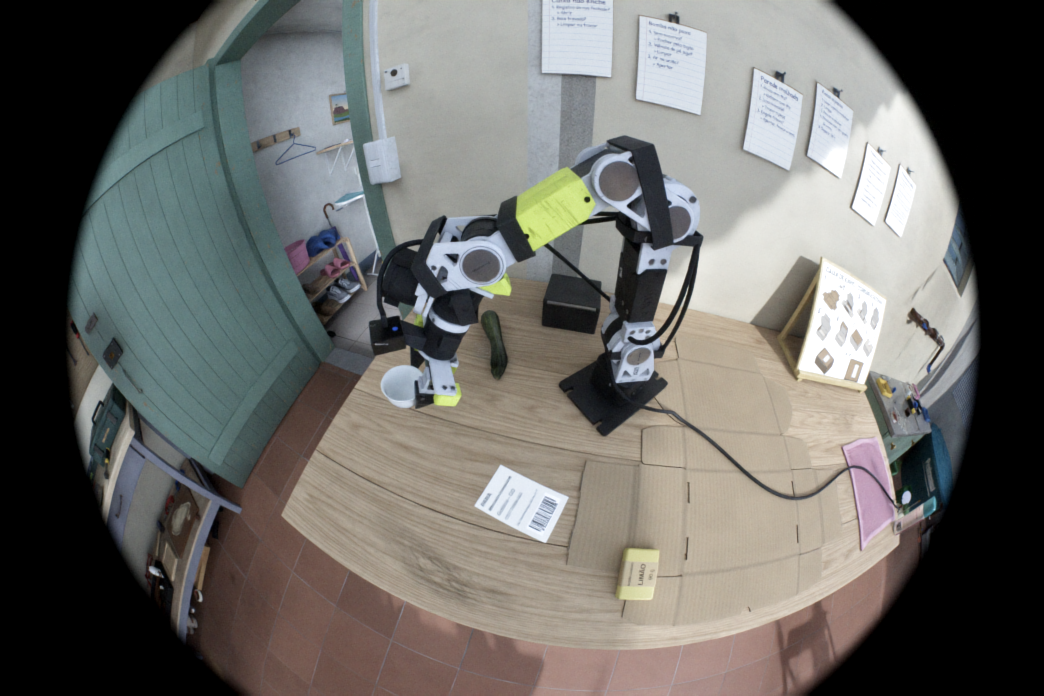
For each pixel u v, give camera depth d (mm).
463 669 479
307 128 1241
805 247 420
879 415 386
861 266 342
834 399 401
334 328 1859
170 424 450
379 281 272
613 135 439
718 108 318
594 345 562
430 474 367
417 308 295
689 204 219
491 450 401
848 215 295
